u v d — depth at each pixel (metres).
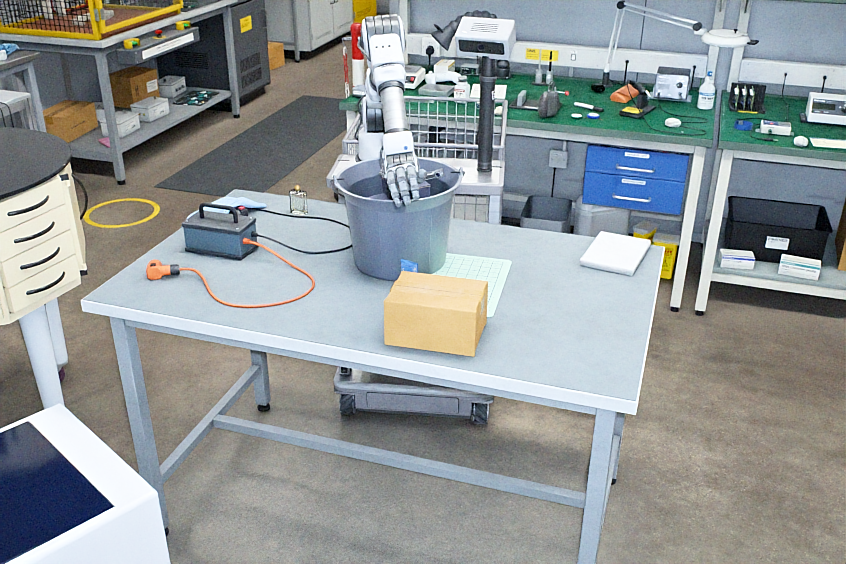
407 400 2.824
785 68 3.630
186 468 2.681
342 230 2.393
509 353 1.835
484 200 3.273
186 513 2.504
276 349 1.972
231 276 2.145
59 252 2.507
